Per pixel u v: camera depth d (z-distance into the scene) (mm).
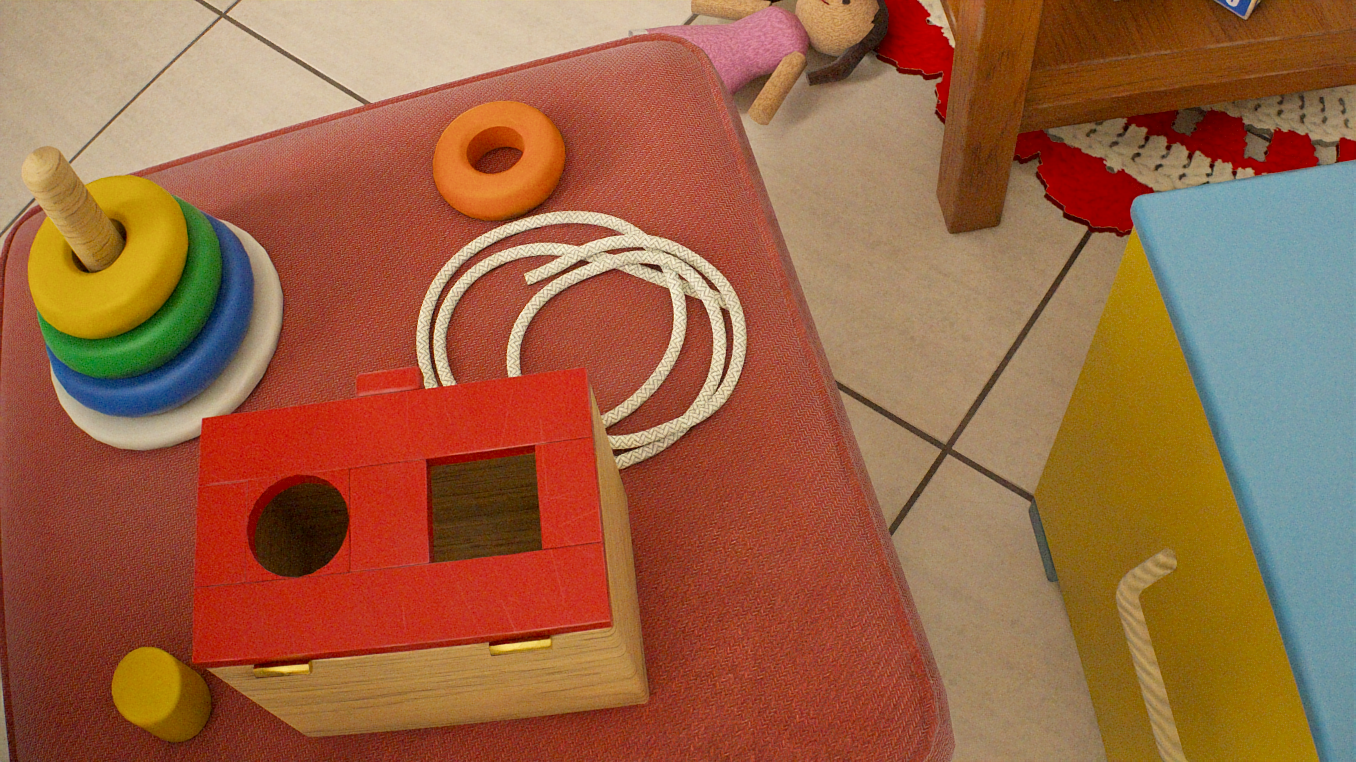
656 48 670
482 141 612
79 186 473
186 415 536
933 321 1031
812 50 1183
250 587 396
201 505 411
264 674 386
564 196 610
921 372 1007
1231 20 1001
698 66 668
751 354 569
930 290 1046
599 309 579
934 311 1036
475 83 659
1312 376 553
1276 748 531
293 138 640
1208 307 573
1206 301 574
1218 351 561
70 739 470
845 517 532
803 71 1170
